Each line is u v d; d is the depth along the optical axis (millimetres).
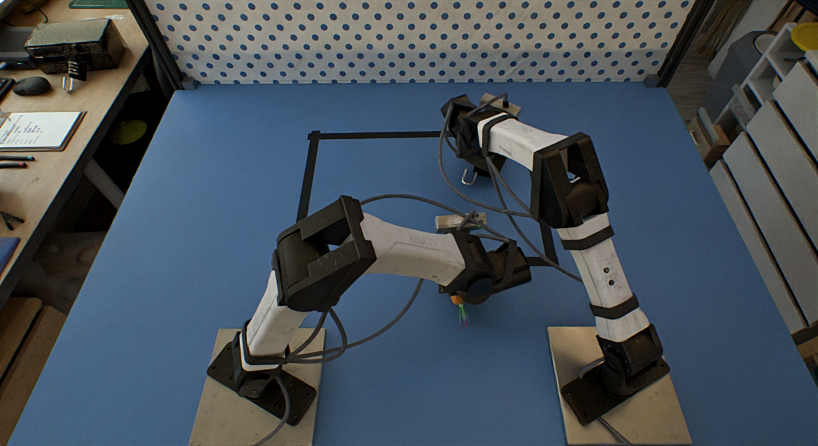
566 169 713
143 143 1666
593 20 1151
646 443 745
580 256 702
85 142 1309
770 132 1708
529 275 720
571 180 692
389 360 838
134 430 770
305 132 1190
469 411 786
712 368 828
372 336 762
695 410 786
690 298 909
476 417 780
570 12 1133
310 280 497
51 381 818
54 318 1226
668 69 1239
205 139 1176
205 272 947
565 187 662
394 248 537
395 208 1043
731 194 1920
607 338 709
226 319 886
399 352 847
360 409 788
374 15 1137
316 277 495
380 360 838
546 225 1014
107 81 1471
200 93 1283
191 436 752
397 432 767
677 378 818
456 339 861
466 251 628
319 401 796
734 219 1899
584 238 672
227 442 747
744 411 785
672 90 2571
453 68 1268
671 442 745
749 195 1814
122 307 902
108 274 945
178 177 1100
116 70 1504
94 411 788
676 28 1170
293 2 1108
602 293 689
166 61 1211
